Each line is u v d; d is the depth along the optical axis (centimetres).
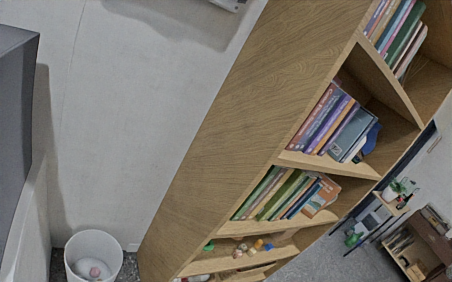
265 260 101.2
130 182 83.2
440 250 166.4
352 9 32.6
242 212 67.0
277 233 114.7
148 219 102.2
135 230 105.0
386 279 189.9
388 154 86.5
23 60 32.9
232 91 62.3
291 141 51.6
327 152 71.5
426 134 209.3
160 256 85.6
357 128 63.4
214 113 68.7
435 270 175.5
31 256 48.2
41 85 50.2
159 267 84.8
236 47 63.2
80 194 78.5
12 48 27.1
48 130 58.6
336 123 54.4
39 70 47.7
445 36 49.3
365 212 269.3
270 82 49.4
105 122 64.3
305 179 67.0
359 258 204.3
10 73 28.6
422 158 233.1
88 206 84.0
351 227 229.1
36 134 57.7
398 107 69.0
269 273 131.0
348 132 66.0
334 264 180.6
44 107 54.1
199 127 75.6
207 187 64.3
